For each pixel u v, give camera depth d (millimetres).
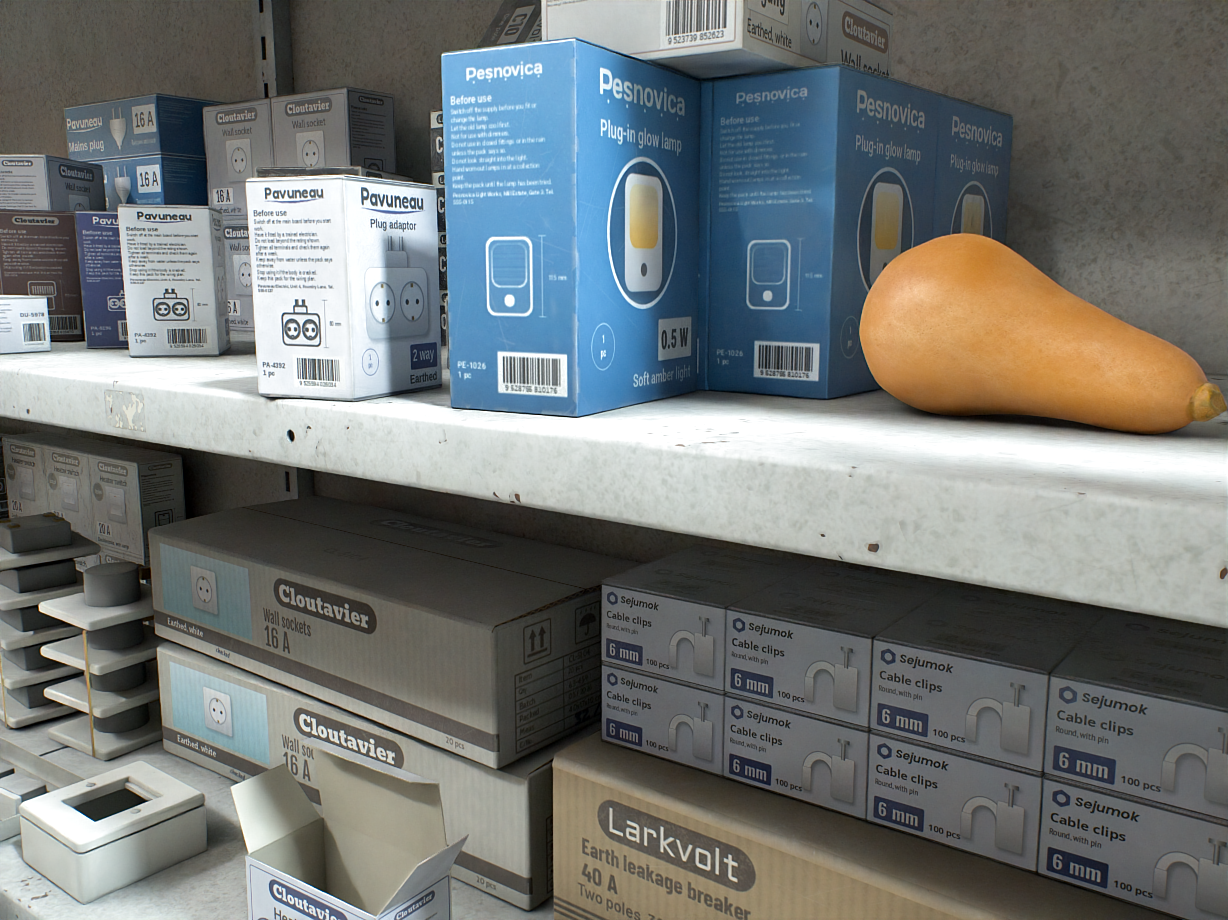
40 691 991
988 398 393
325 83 1000
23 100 1326
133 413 552
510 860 695
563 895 671
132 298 683
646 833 623
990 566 298
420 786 551
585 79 400
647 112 442
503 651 665
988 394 391
